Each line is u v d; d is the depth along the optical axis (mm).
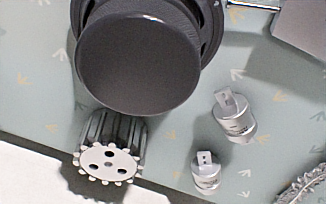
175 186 368
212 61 249
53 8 230
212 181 310
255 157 322
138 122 289
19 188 328
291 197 351
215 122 294
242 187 359
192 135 308
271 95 267
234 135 264
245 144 286
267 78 256
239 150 317
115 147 263
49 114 304
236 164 332
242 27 228
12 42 252
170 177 357
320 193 355
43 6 229
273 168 332
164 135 311
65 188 350
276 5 215
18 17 237
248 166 333
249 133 261
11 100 296
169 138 314
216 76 259
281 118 284
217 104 268
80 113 300
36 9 231
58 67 265
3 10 234
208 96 274
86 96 285
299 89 261
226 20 225
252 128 261
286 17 206
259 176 343
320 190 351
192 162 318
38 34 245
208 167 308
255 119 267
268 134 299
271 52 240
